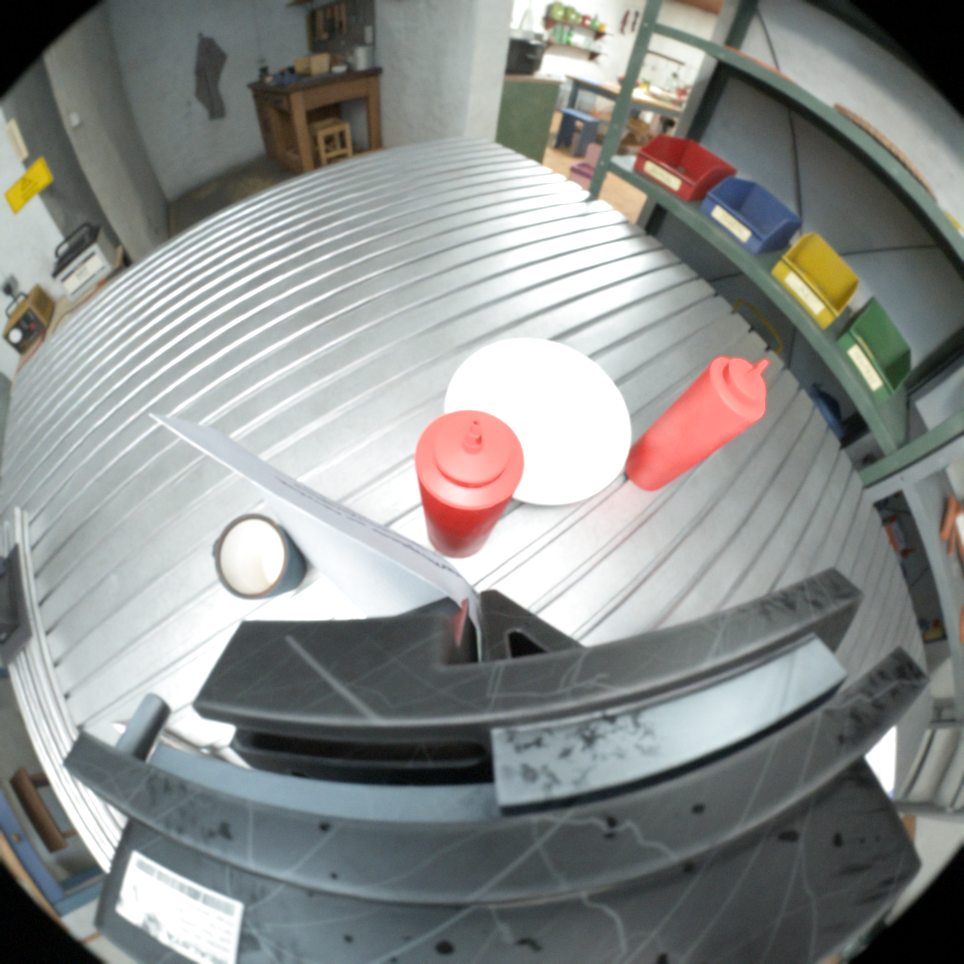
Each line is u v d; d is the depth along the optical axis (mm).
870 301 386
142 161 1174
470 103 1088
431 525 239
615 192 2151
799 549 351
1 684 440
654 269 512
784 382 453
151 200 1320
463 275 449
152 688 237
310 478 335
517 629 73
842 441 719
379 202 516
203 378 364
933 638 441
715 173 486
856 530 371
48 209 389
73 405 335
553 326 427
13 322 458
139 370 369
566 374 360
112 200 678
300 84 1048
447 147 639
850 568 348
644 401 400
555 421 365
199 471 324
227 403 355
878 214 318
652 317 457
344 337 398
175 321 396
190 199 1916
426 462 179
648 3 194
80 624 240
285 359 380
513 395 367
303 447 344
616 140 520
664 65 2395
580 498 307
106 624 250
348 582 230
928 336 352
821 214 464
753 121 429
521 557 337
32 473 290
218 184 1994
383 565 181
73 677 213
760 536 352
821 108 161
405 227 489
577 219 540
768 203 509
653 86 2829
